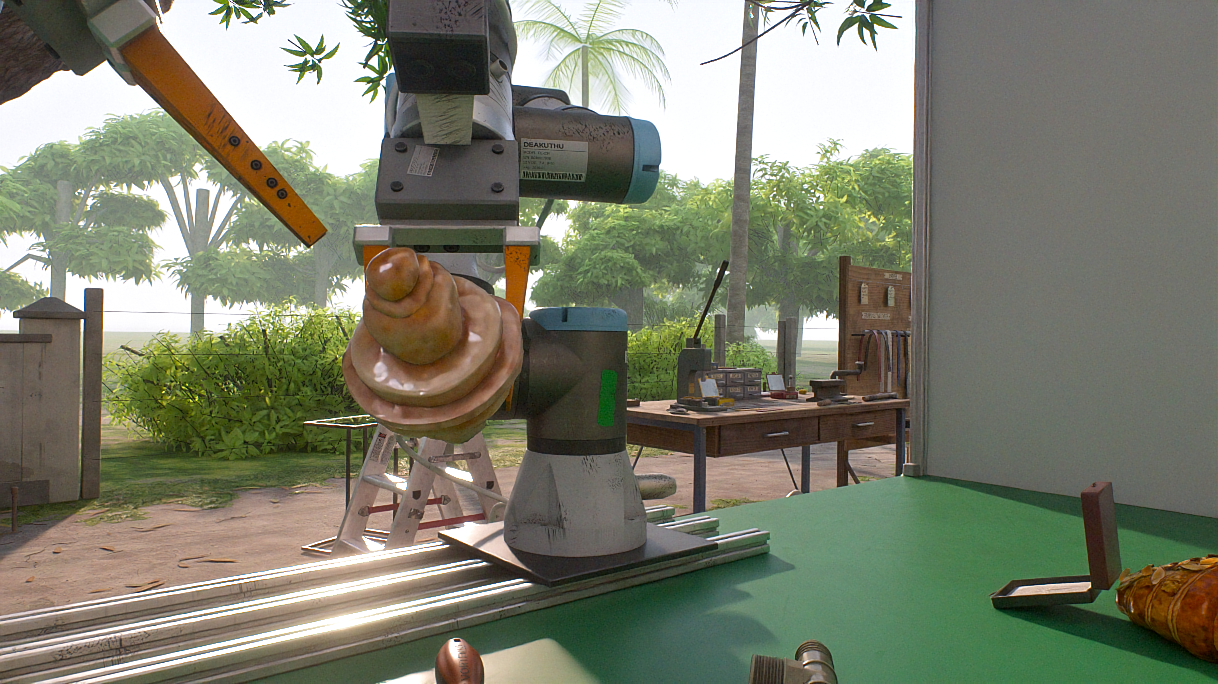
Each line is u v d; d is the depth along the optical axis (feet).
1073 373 3.474
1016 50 3.679
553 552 2.116
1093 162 3.420
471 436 1.105
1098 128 3.406
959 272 3.881
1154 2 3.248
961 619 1.913
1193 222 3.136
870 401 11.574
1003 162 3.720
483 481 9.924
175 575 11.584
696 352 9.846
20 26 5.919
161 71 0.874
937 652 1.707
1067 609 1.994
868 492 3.507
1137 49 3.294
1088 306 3.429
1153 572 1.851
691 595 2.067
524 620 1.870
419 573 2.017
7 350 15.797
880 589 2.137
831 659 1.535
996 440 3.732
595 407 2.184
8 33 5.871
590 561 2.066
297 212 0.950
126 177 107.413
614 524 2.145
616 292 61.151
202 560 12.310
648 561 2.103
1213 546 2.636
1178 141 3.178
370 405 0.955
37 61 6.217
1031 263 3.617
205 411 23.076
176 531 14.150
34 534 13.818
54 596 10.597
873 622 1.885
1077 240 3.466
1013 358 3.675
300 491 17.905
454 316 0.942
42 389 16.160
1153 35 3.250
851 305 13.881
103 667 1.551
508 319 1.019
